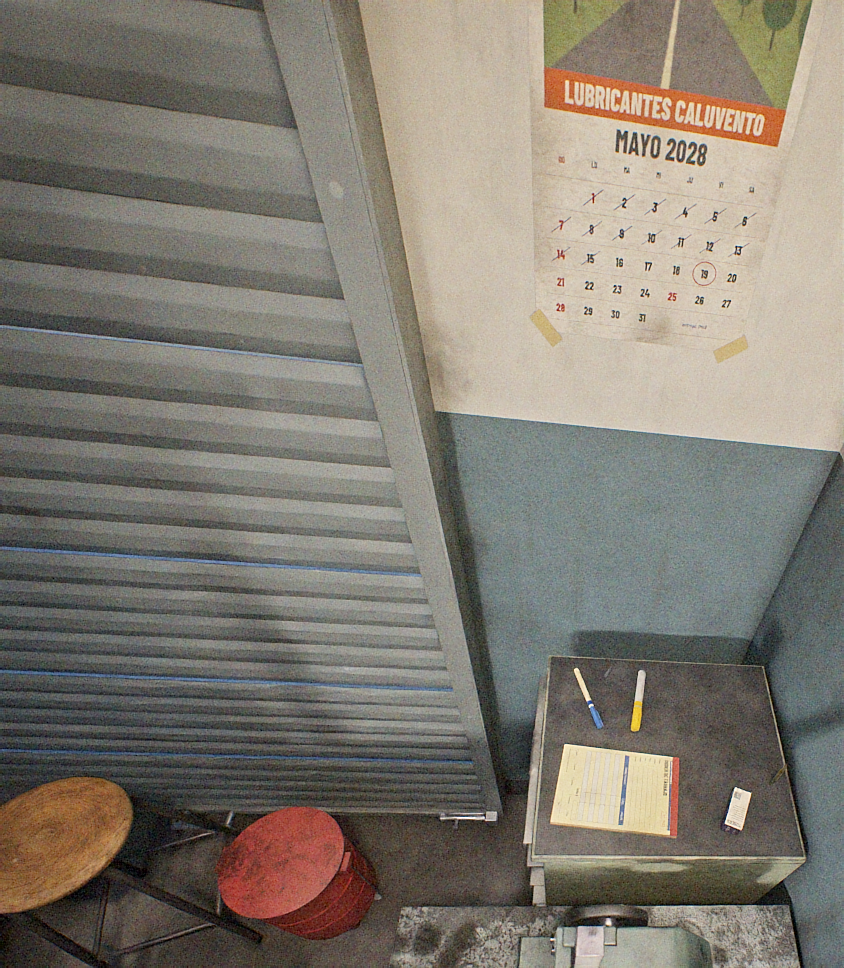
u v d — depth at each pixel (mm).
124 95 513
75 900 1588
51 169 551
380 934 1631
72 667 1184
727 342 737
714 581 1109
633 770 943
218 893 1476
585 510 956
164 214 584
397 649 1179
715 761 984
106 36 481
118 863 1520
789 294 694
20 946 1505
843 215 630
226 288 642
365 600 1051
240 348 695
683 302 697
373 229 561
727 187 606
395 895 1702
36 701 1269
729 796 944
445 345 730
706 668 1116
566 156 581
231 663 1198
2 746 1434
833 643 865
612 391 787
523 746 1660
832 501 893
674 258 658
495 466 880
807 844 923
